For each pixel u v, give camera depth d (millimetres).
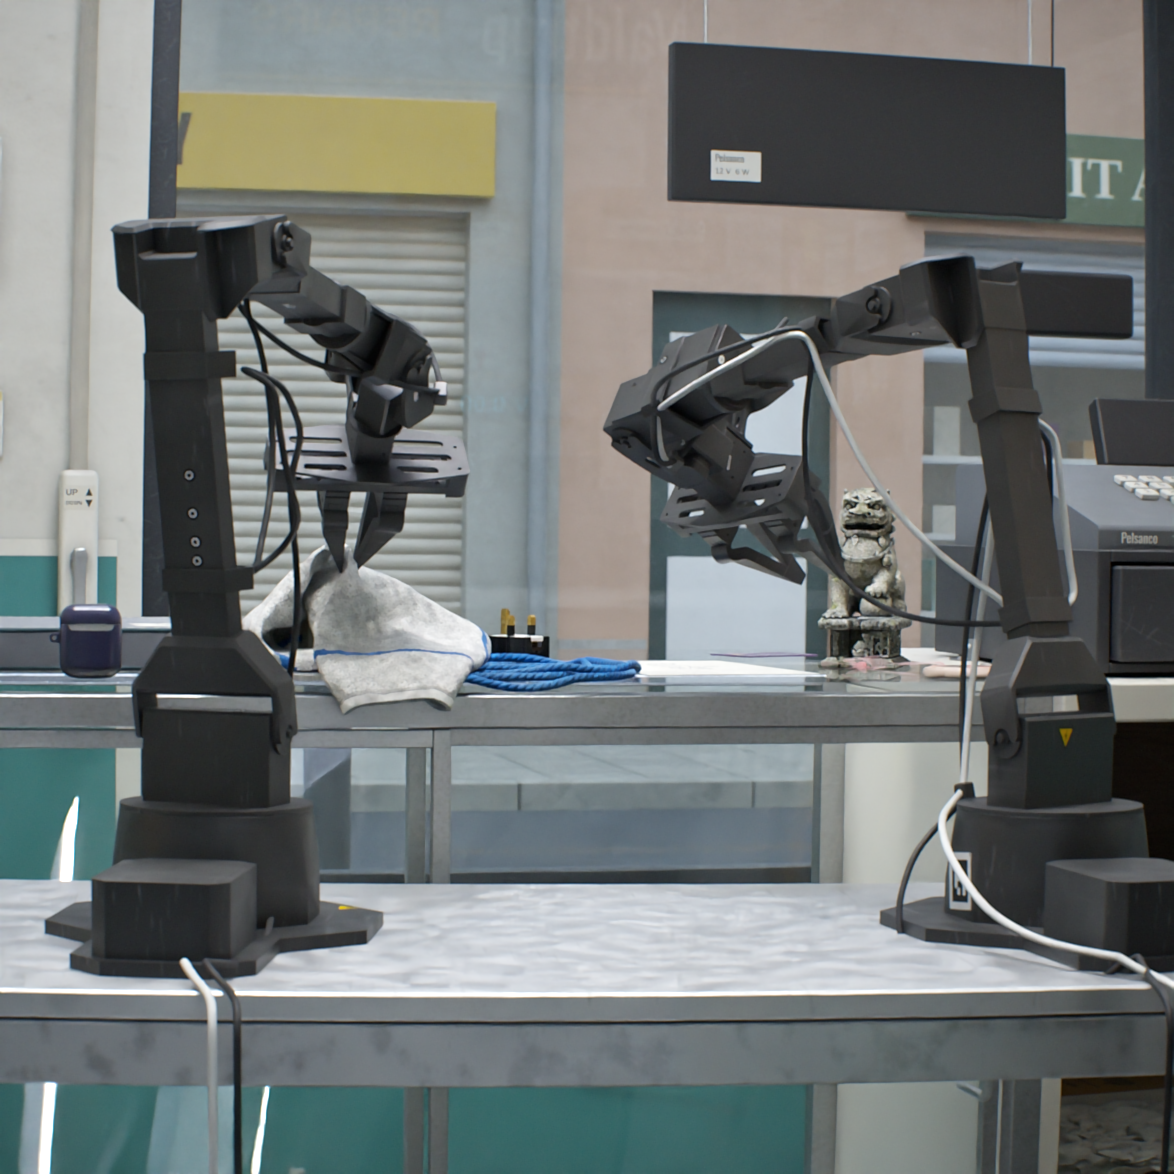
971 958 1718
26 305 3632
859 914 1915
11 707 2088
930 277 1868
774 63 3887
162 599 3776
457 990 1587
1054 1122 2278
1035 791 1814
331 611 2170
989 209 3961
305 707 2136
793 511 2150
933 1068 1604
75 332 3617
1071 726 1835
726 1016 1591
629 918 1888
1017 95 3966
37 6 3622
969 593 1956
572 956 1719
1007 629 1849
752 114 3882
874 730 2259
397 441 2154
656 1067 1590
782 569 2265
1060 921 1730
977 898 1748
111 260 3654
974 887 1811
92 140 3614
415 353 2047
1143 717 2263
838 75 3908
